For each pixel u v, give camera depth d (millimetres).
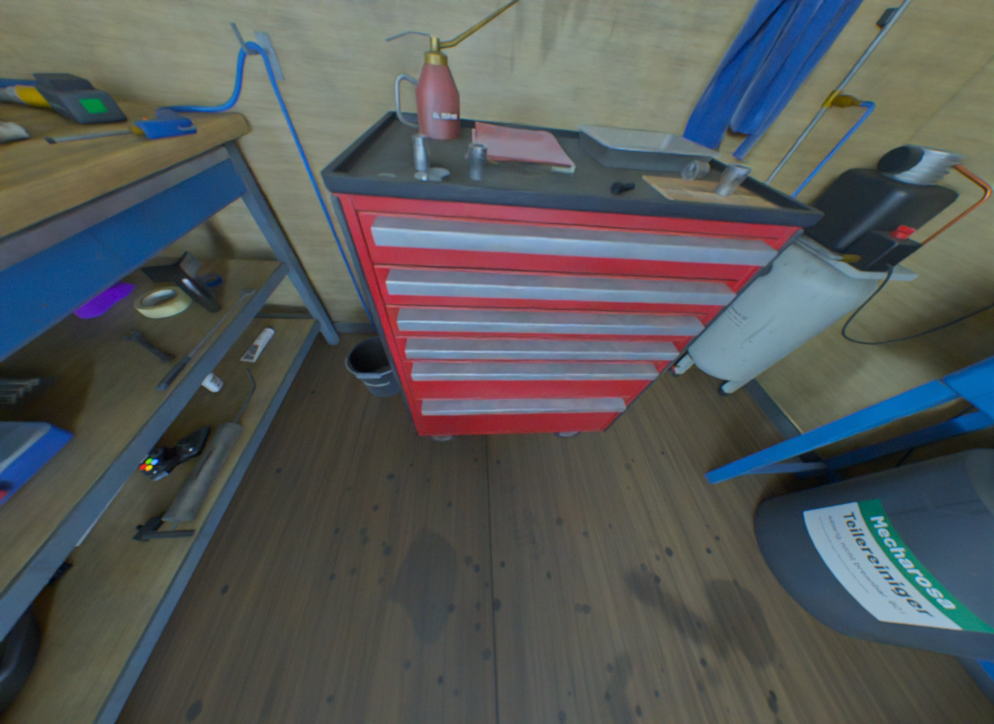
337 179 306
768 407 1285
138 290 810
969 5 670
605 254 379
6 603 390
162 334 713
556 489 988
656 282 458
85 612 573
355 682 656
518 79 719
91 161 428
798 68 633
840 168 943
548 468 1035
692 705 682
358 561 804
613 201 345
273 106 728
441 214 355
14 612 397
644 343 589
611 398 787
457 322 464
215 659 659
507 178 393
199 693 625
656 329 512
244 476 922
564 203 343
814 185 982
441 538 860
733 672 727
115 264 492
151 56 647
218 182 692
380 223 339
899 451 849
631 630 762
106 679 520
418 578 792
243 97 711
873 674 749
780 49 624
